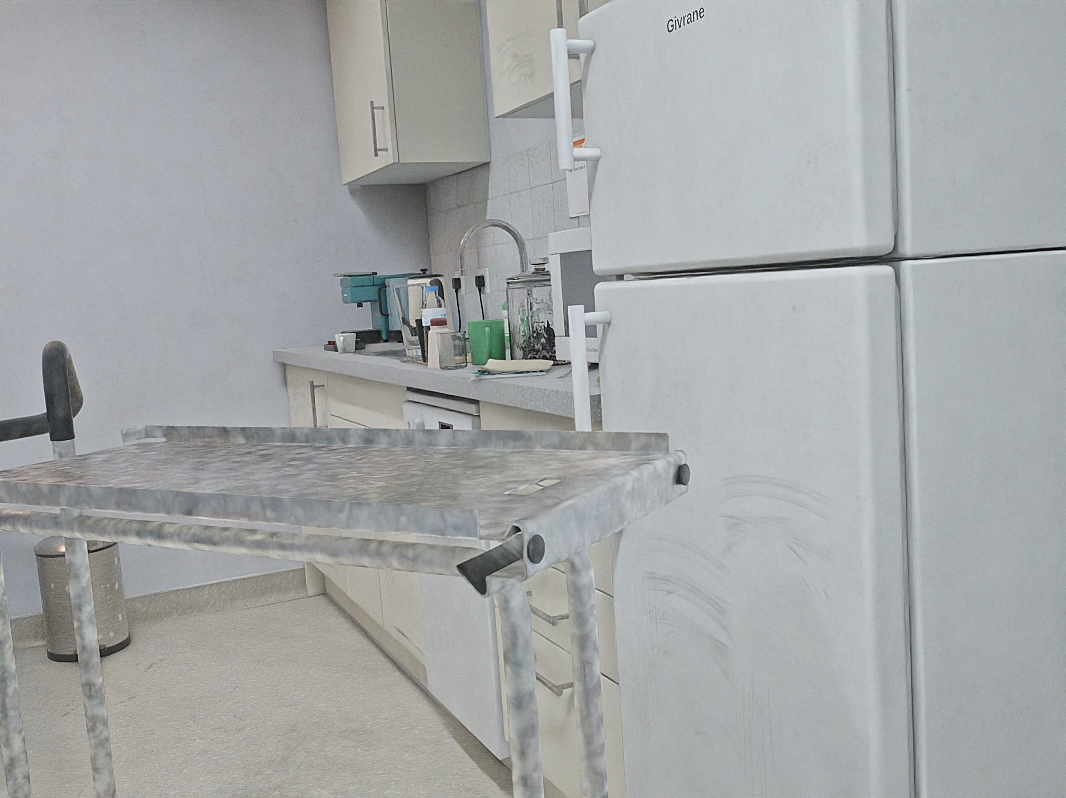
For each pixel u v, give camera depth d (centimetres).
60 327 343.4
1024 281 110.6
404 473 99.6
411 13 320.7
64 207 341.3
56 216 340.5
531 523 73.5
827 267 109.0
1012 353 110.6
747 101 113.4
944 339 106.2
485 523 76.2
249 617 360.8
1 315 335.7
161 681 304.7
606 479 89.7
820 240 105.3
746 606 124.1
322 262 379.0
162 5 349.7
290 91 369.7
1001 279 109.1
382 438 118.4
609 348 147.4
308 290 377.6
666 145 128.6
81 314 345.8
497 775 231.7
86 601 131.6
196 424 364.2
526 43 229.6
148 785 238.6
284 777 237.9
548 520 75.4
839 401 105.4
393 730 259.4
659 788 148.3
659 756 147.3
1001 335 109.7
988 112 106.6
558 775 191.5
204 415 365.1
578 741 96.1
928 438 106.3
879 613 105.1
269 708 278.8
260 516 82.6
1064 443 115.1
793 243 109.1
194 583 367.8
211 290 363.1
